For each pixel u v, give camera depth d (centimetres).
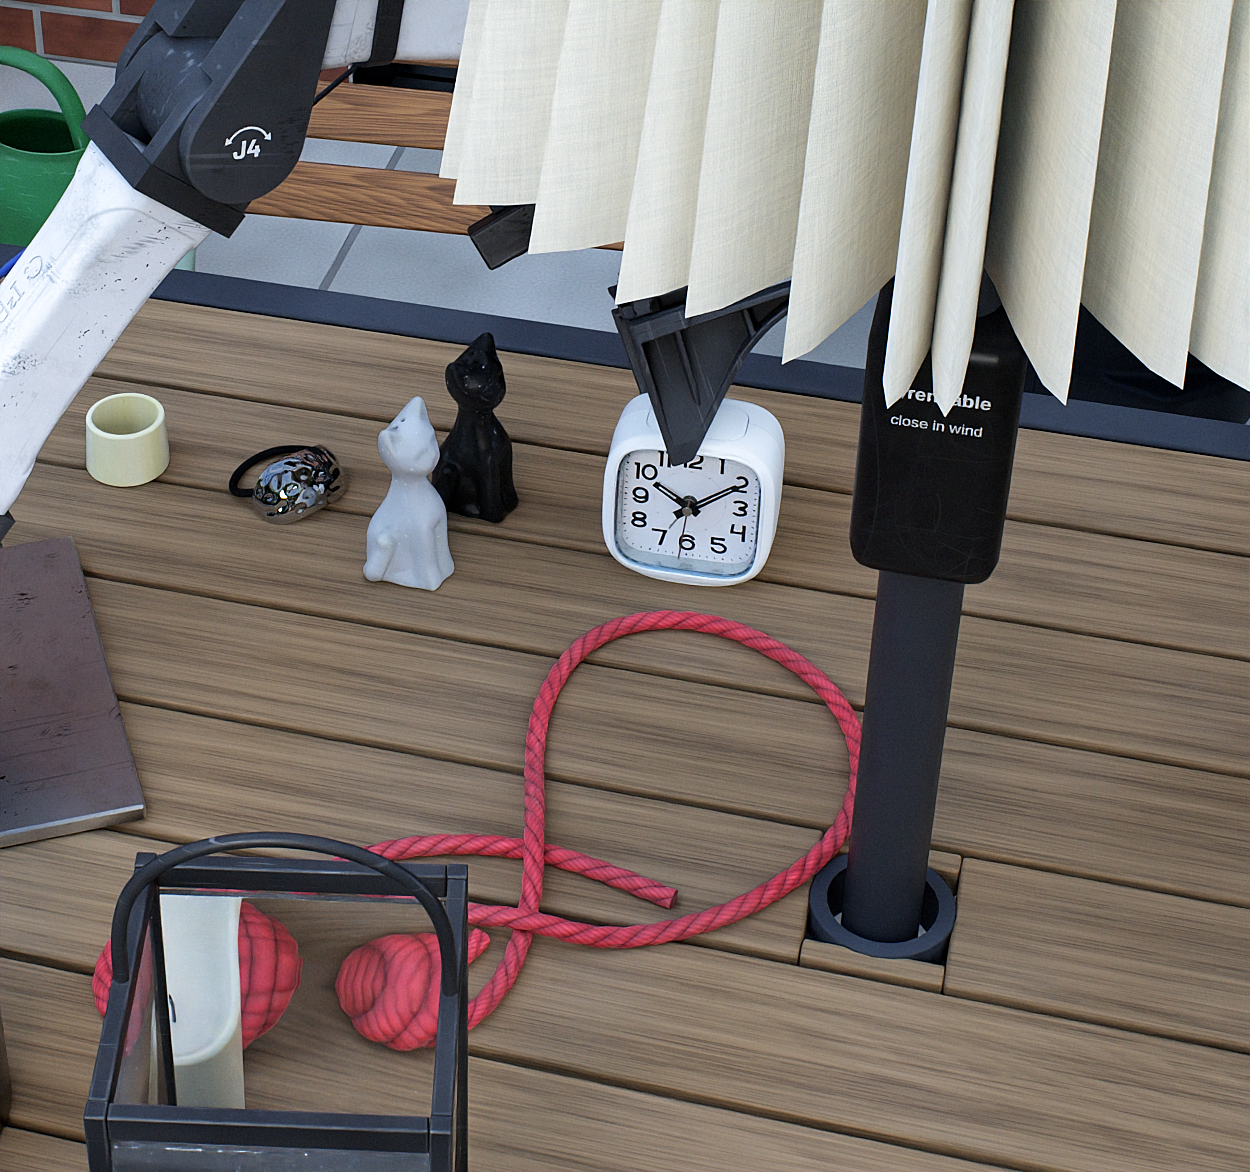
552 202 97.8
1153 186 90.5
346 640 147.9
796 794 137.7
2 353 132.5
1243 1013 125.5
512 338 172.1
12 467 134.9
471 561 153.5
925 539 114.3
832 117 89.1
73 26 353.4
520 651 147.9
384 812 136.9
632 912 131.1
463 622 149.1
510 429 164.0
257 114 129.3
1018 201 94.4
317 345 171.7
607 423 164.5
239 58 127.5
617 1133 120.1
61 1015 126.0
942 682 121.5
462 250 316.8
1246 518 156.2
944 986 127.3
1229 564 152.8
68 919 131.0
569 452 162.1
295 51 128.6
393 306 175.3
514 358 170.3
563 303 307.3
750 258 96.0
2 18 355.7
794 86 93.6
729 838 135.2
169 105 130.3
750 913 130.6
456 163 102.9
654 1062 123.4
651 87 92.0
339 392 167.4
